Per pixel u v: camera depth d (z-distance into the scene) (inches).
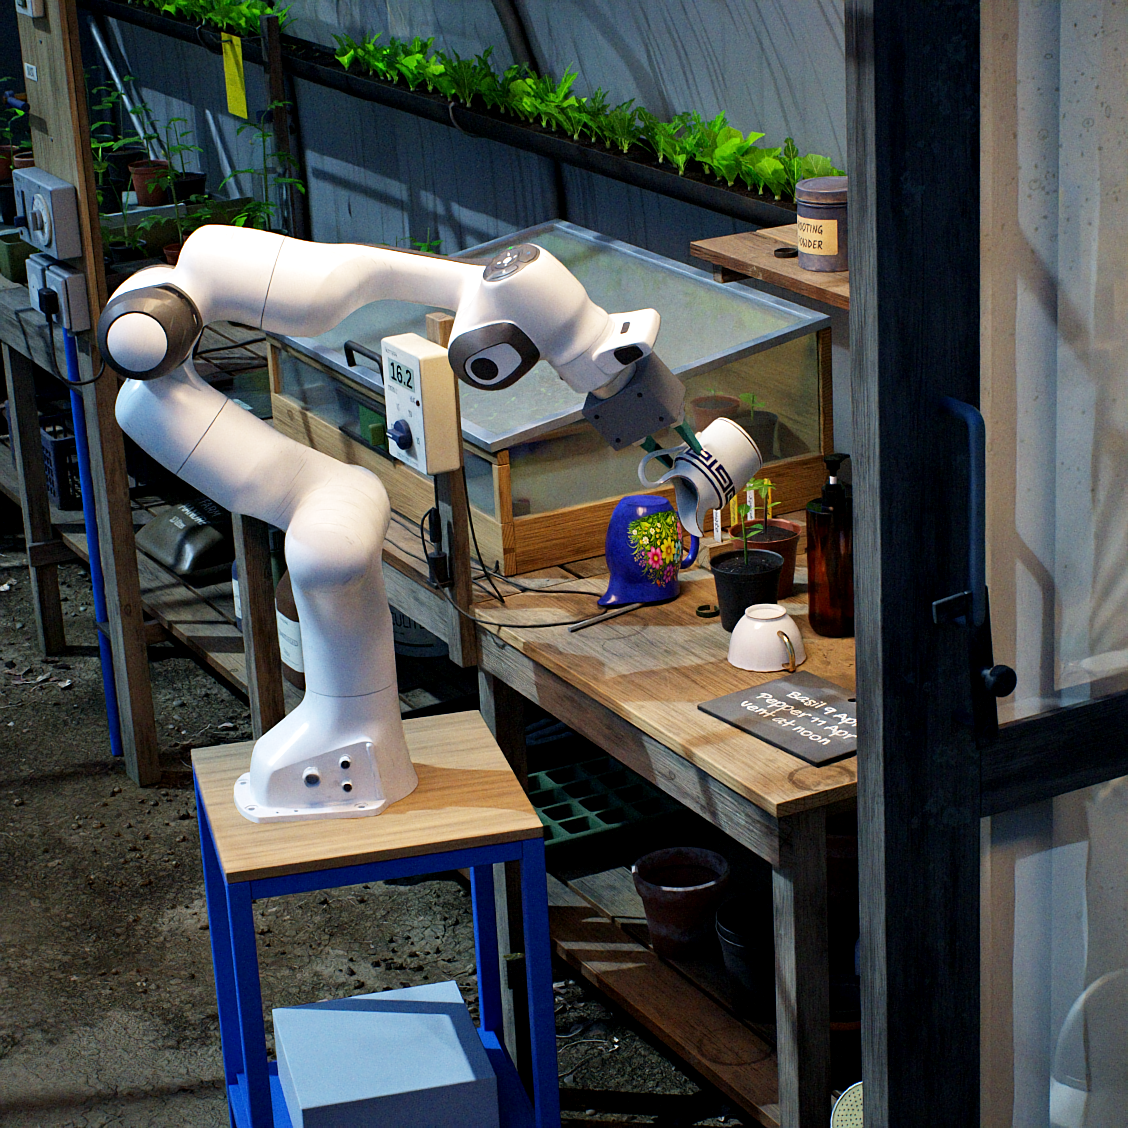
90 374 183.73
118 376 184.43
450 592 140.07
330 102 229.32
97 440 185.39
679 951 143.32
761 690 126.53
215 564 202.47
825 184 132.78
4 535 247.83
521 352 123.29
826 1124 122.61
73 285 178.18
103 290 182.00
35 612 218.84
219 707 207.22
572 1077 152.84
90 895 178.28
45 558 215.64
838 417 169.46
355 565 124.47
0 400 242.87
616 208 188.95
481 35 197.62
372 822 129.25
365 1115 133.30
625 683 128.88
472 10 196.83
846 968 141.96
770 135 180.47
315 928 172.19
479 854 127.80
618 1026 158.39
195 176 226.88
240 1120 140.53
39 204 177.62
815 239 132.39
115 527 187.10
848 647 131.76
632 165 170.43
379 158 223.16
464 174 209.31
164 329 121.95
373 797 130.68
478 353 123.57
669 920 142.50
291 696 180.73
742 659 129.64
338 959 168.20
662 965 143.26
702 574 142.36
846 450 169.44
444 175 212.60
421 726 139.84
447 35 202.82
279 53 216.21
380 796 130.52
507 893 145.91
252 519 171.34
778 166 157.94
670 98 176.22
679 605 138.25
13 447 230.23
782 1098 122.77
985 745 90.70
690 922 142.43
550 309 122.30
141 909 176.11
